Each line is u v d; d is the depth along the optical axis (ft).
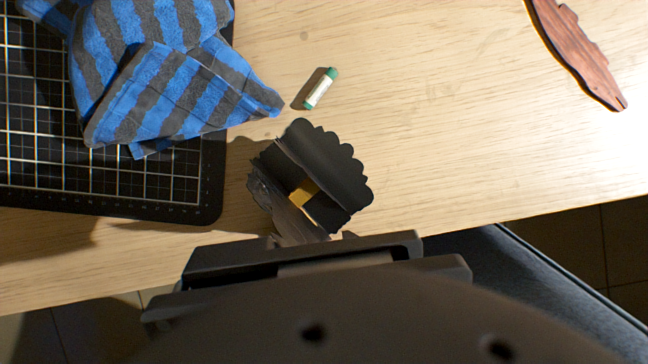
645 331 0.871
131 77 0.906
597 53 1.020
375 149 1.073
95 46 0.857
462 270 0.356
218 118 0.989
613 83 1.032
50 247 1.117
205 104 0.968
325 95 1.052
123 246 1.116
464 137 1.067
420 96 1.051
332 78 1.016
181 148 1.064
